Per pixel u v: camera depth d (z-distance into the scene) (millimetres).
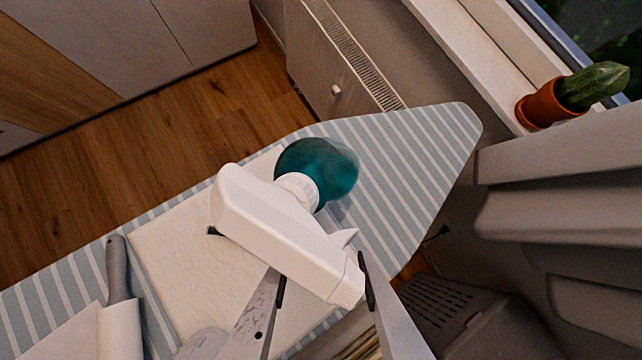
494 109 501
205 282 386
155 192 1246
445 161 487
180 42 1172
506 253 735
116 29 963
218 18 1174
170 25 1072
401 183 465
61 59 944
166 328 366
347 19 814
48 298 360
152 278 379
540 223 371
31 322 350
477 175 542
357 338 717
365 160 470
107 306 332
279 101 1454
